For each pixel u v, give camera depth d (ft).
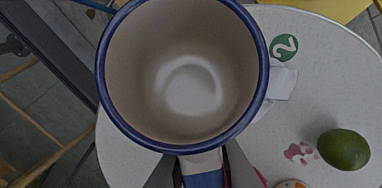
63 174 4.896
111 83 0.307
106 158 1.396
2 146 4.619
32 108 4.140
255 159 1.333
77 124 4.249
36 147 4.577
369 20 3.141
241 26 0.302
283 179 1.394
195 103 0.559
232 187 0.294
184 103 0.560
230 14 0.303
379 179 1.352
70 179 3.227
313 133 1.226
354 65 1.043
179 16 0.378
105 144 1.345
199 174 0.304
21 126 4.349
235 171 0.286
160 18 0.365
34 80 3.868
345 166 1.026
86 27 3.404
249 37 0.297
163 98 0.562
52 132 4.373
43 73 3.797
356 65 1.042
